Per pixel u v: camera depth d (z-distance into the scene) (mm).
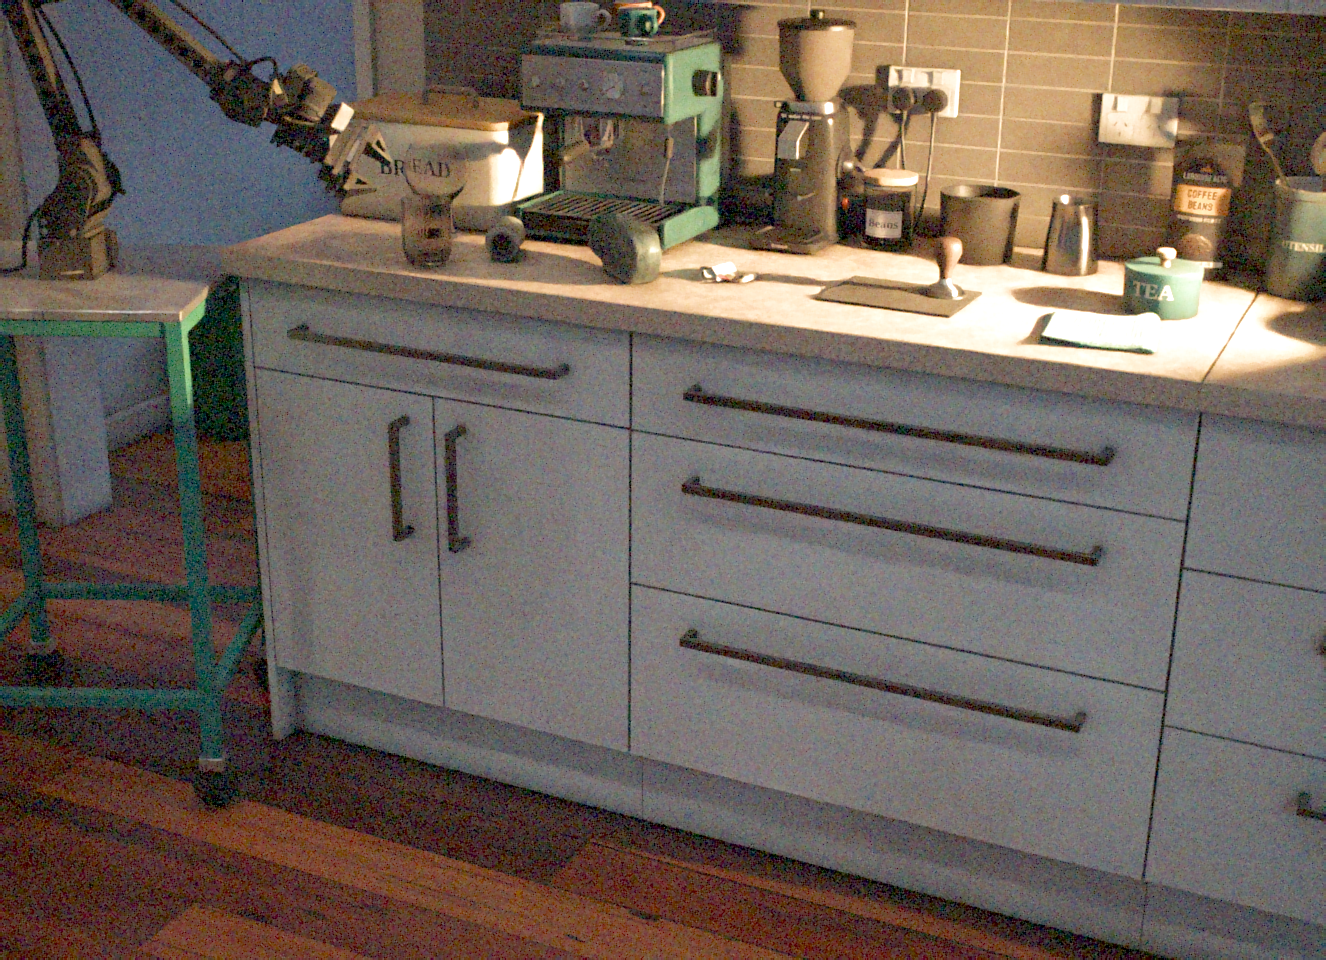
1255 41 2606
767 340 2421
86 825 2842
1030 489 2350
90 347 4008
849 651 2548
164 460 4444
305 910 2628
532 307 2568
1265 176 2659
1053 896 2586
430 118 2889
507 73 3161
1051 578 2377
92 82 4255
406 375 2735
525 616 2782
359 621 2936
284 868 2732
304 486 2895
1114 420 2271
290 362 2827
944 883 2661
